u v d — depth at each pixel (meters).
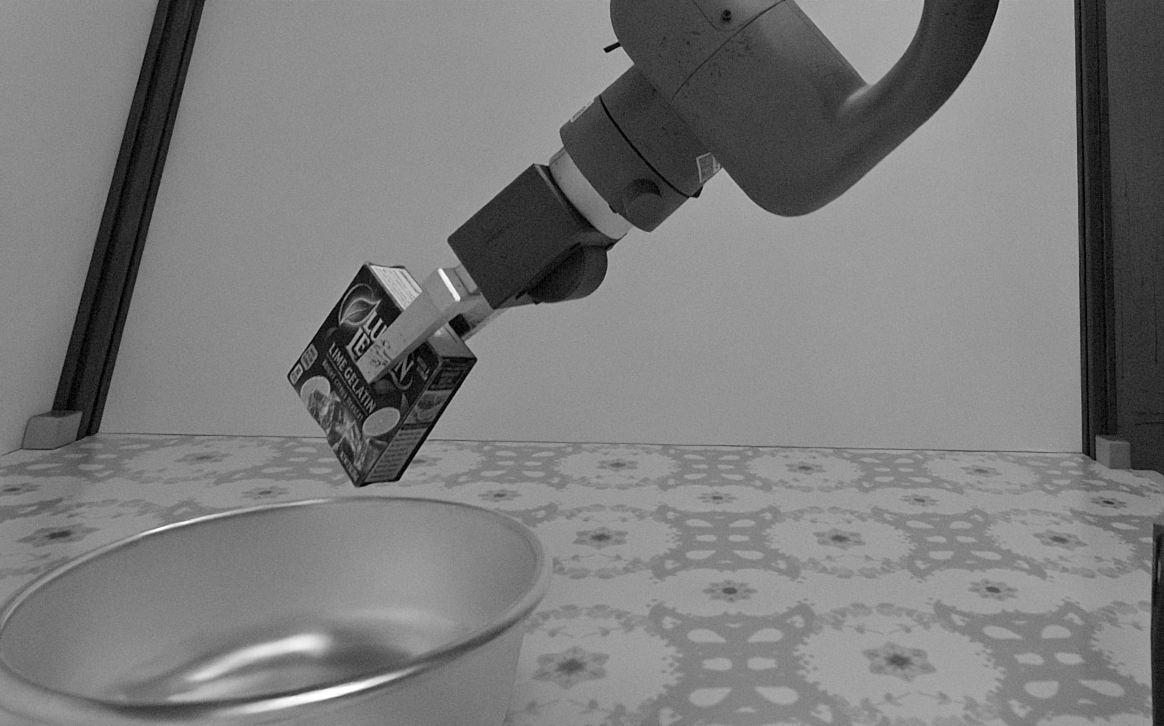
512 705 0.421
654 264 0.935
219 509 0.648
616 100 0.434
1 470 0.703
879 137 0.334
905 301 0.969
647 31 0.361
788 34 0.362
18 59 0.714
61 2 0.756
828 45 0.376
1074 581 0.610
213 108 0.902
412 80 0.941
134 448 0.779
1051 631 0.532
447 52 0.954
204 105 0.901
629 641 0.489
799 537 0.661
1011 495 0.795
